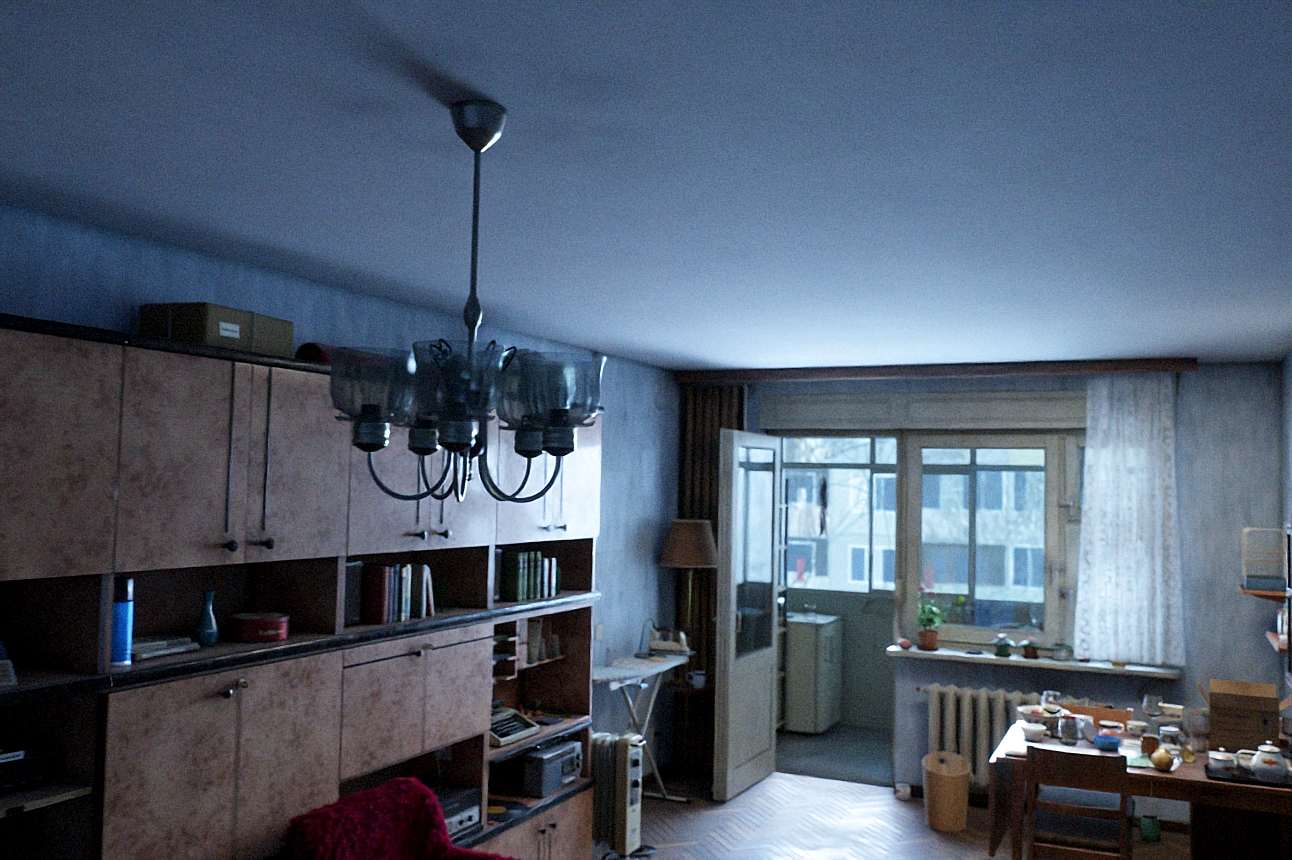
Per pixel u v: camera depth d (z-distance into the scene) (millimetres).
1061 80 1949
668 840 5704
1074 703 6138
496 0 1675
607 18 1732
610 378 6302
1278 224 2942
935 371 6417
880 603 8565
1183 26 1710
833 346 5721
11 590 2969
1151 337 5131
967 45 1805
